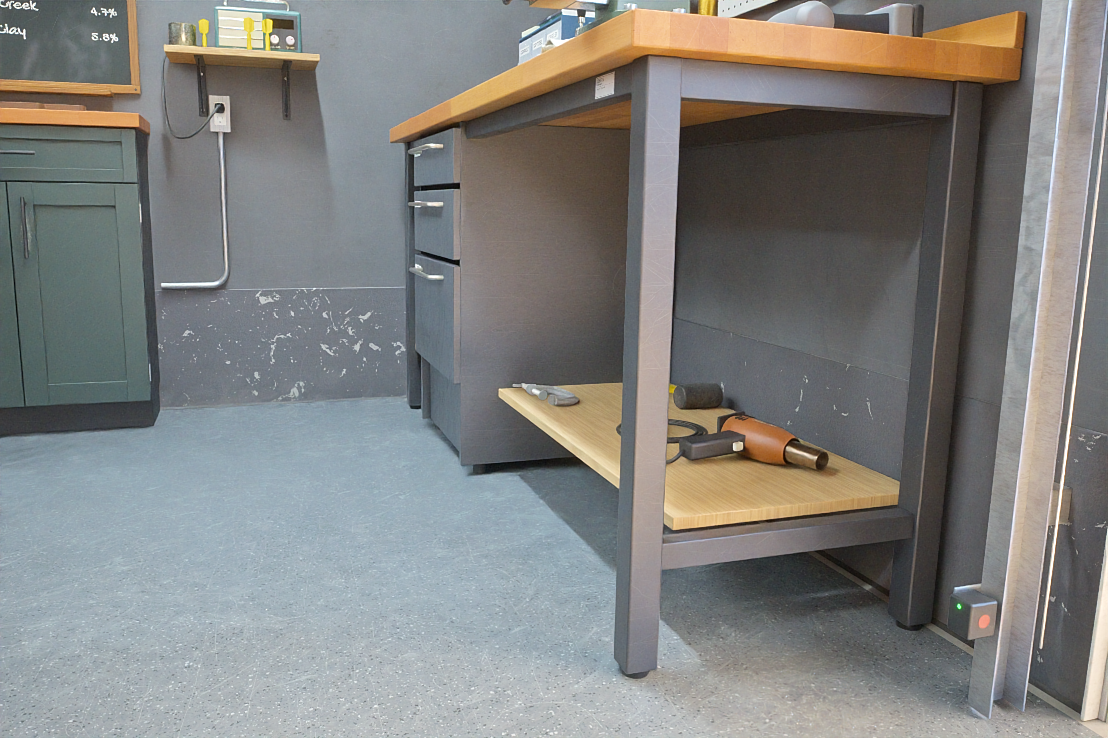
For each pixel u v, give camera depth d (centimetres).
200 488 207.0
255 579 157.7
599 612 147.5
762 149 189.6
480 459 220.3
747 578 162.1
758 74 116.9
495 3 296.6
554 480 218.4
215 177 277.8
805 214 176.0
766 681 126.6
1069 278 109.5
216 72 272.7
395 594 152.8
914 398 137.6
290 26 265.4
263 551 170.5
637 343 117.3
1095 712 117.1
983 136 132.5
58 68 258.1
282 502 198.6
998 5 128.7
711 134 195.7
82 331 247.4
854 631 142.1
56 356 246.3
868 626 143.9
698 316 219.8
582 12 204.3
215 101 269.7
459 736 112.1
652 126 112.5
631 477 120.8
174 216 275.8
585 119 195.9
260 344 290.4
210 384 287.5
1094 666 115.4
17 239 237.7
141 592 151.4
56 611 143.5
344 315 297.6
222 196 277.3
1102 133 105.0
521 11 299.8
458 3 292.7
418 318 256.0
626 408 121.5
